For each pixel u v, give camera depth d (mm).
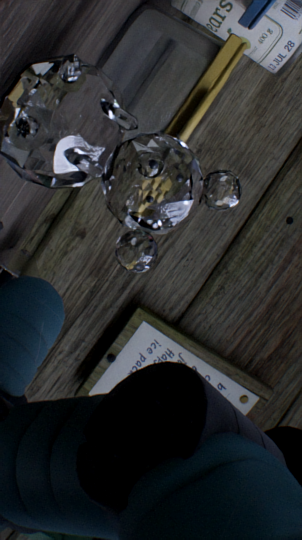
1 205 314
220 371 546
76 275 579
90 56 287
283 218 574
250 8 351
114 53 353
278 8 415
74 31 224
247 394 545
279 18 416
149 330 546
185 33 573
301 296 579
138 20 358
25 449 62
